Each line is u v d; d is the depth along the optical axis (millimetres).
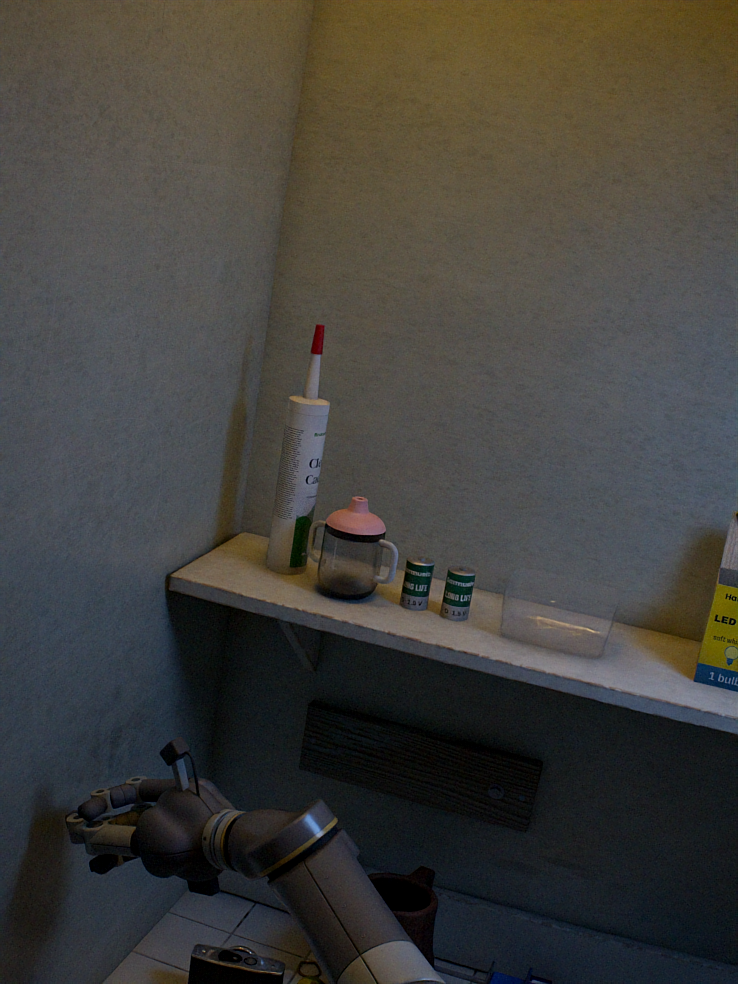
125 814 1254
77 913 1396
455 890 1662
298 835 1080
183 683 1571
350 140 1494
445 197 1473
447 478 1545
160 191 1216
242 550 1567
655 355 1436
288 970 1602
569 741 1566
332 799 1690
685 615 1487
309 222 1531
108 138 1094
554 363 1475
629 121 1388
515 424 1504
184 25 1174
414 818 1657
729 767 1508
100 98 1063
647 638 1471
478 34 1419
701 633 1486
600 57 1382
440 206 1477
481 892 1650
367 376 1550
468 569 1440
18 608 1131
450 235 1481
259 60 1362
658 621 1499
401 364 1533
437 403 1529
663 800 1544
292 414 1459
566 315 1458
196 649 1589
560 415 1485
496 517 1536
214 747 1731
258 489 1627
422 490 1558
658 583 1490
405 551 1582
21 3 911
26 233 1005
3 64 912
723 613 1328
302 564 1510
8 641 1126
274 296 1565
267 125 1428
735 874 1534
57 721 1254
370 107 1477
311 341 1563
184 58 1192
